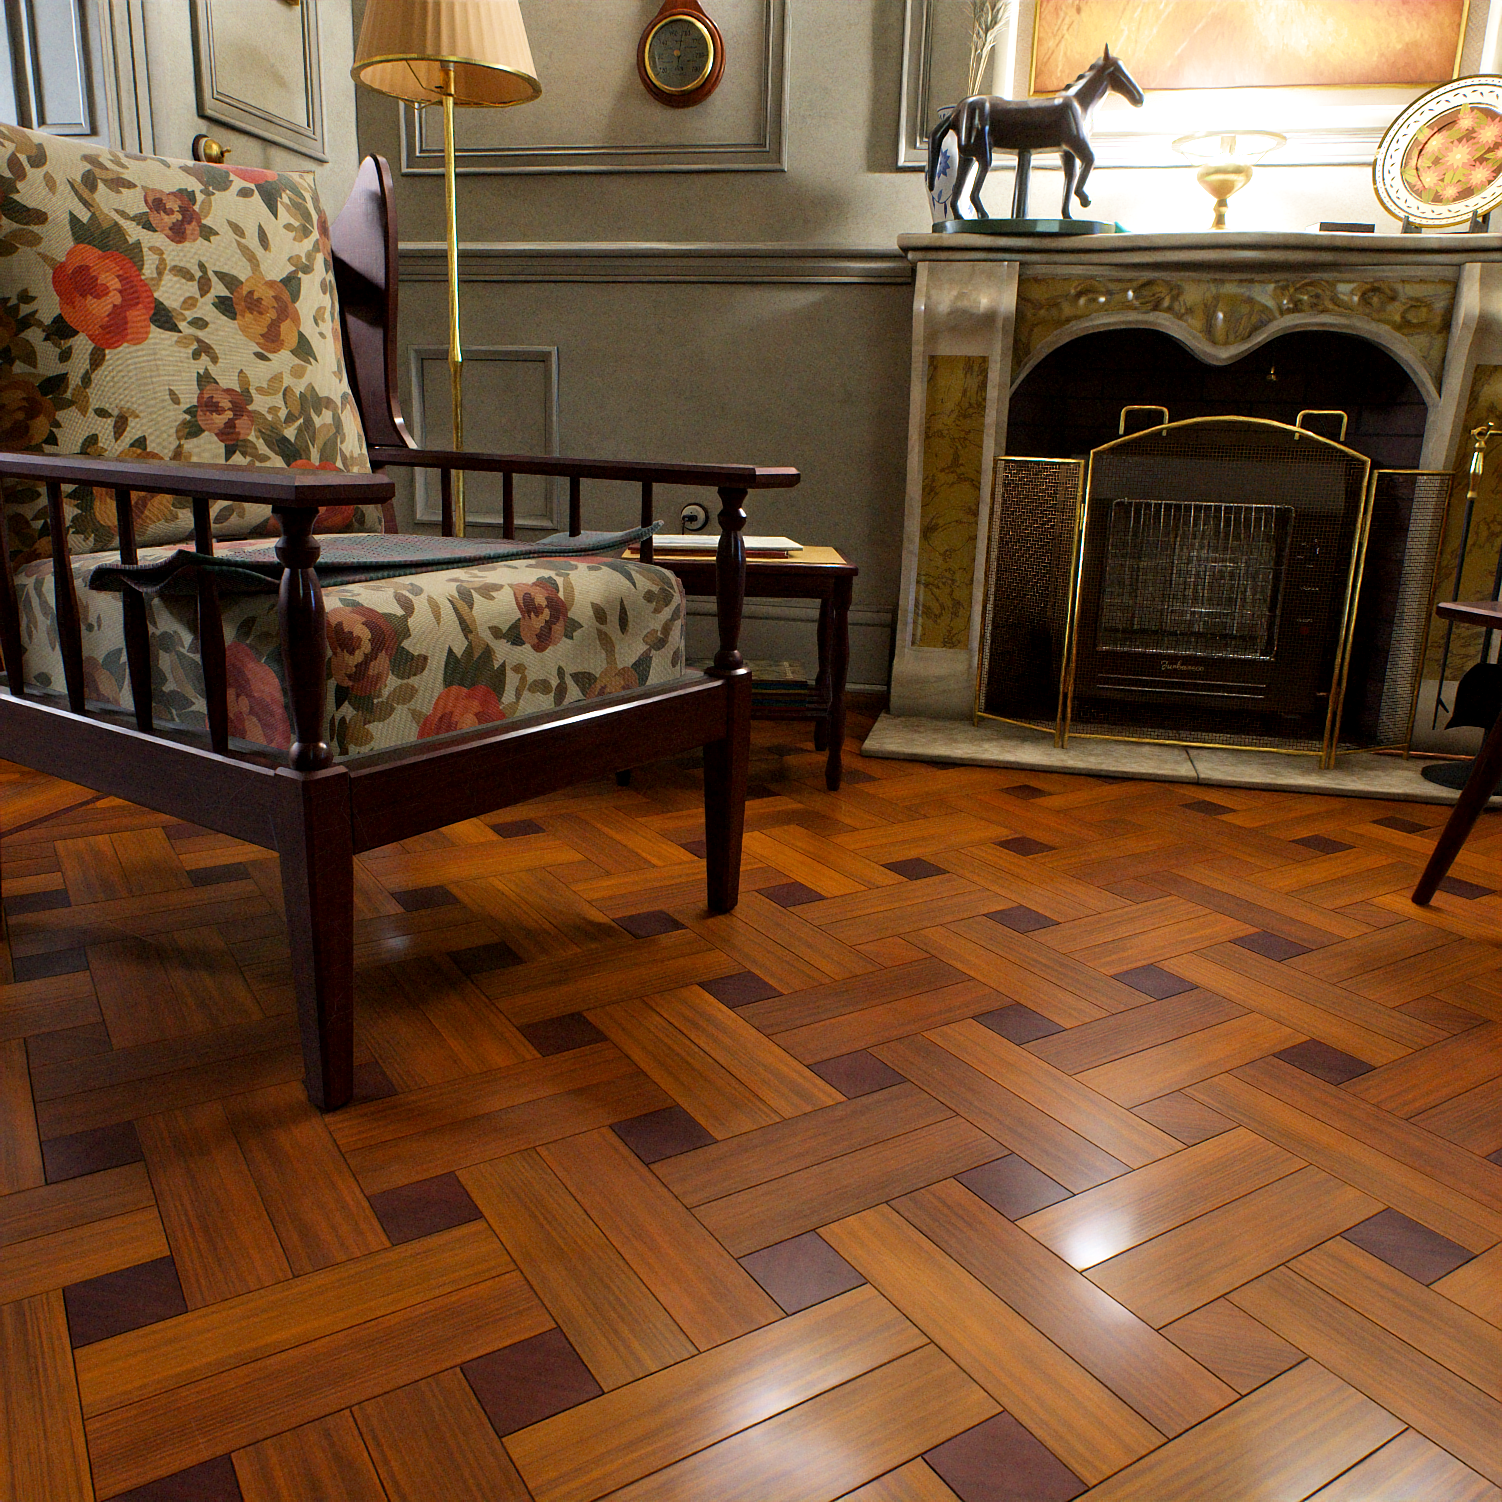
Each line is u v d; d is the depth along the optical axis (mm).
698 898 1769
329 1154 1131
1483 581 2597
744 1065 1311
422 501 3355
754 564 2194
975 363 2663
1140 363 2869
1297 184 2741
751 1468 804
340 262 1908
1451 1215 1090
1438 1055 1377
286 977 1483
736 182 2995
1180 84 2732
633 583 1523
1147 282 2577
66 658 1328
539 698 1404
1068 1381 886
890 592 3148
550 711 1406
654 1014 1418
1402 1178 1143
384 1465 798
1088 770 2468
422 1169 1113
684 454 3179
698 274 3055
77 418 1483
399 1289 959
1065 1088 1284
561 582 1430
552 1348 903
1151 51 2729
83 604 1373
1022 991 1504
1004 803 2269
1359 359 2743
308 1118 1188
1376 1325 952
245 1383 862
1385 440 2689
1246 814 2246
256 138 2768
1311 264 2492
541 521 3292
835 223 2968
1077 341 2887
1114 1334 934
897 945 1628
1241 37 2686
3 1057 1282
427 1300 949
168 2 2464
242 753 1203
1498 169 2481
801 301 3027
